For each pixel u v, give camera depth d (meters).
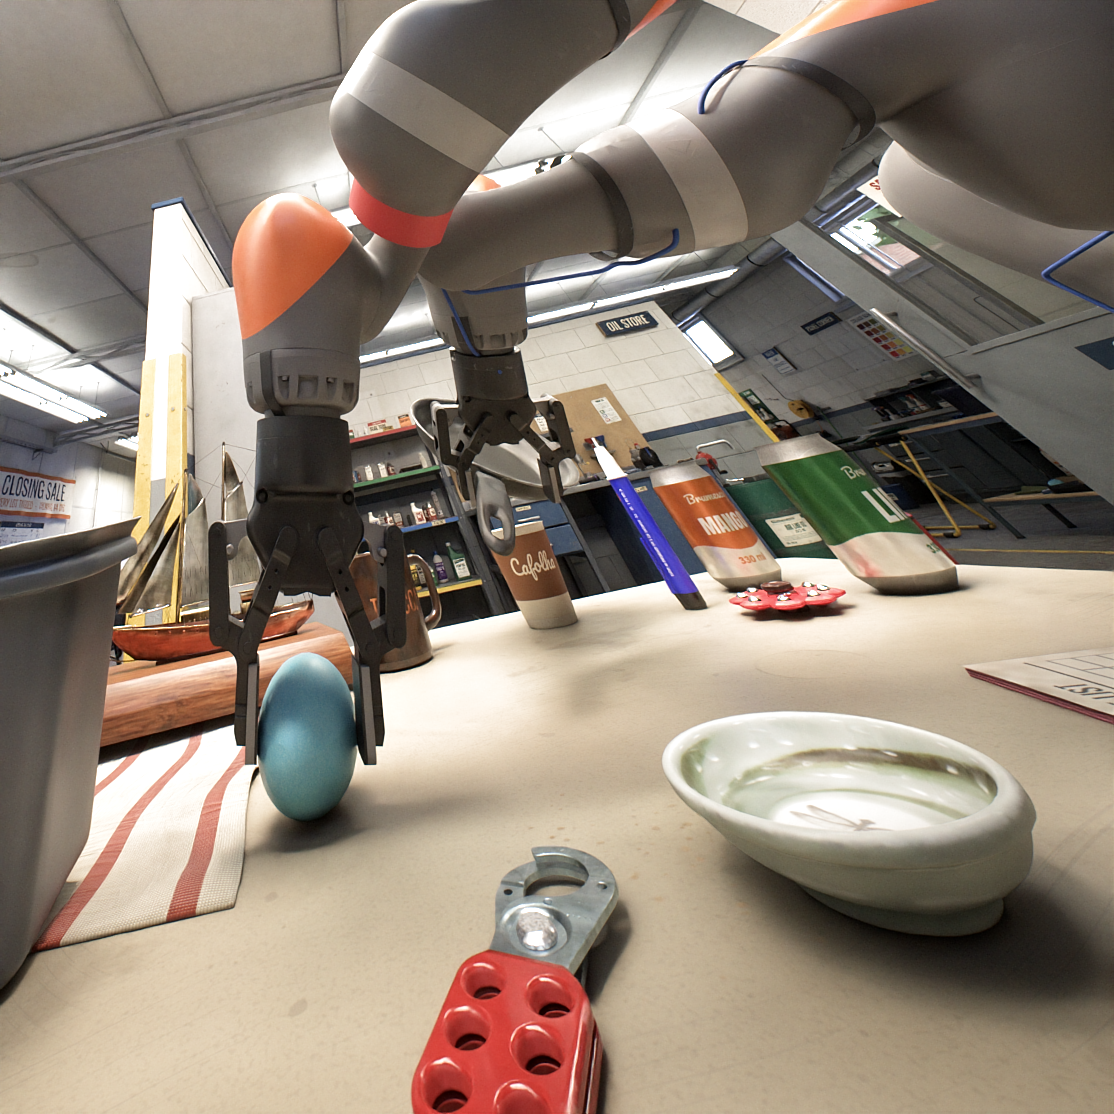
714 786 0.158
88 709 0.227
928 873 0.108
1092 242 0.405
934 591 0.331
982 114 0.269
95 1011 0.142
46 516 7.876
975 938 0.110
